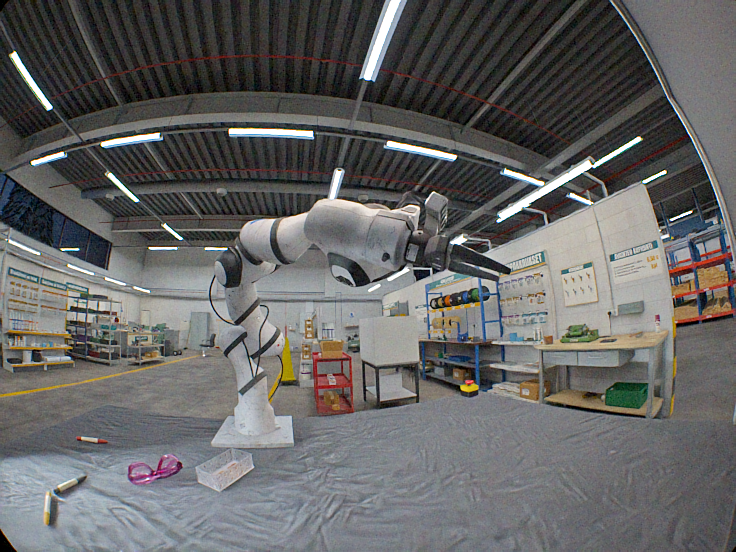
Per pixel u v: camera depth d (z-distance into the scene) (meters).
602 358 1.682
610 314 2.021
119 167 4.940
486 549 0.234
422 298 6.744
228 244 12.111
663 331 1.370
